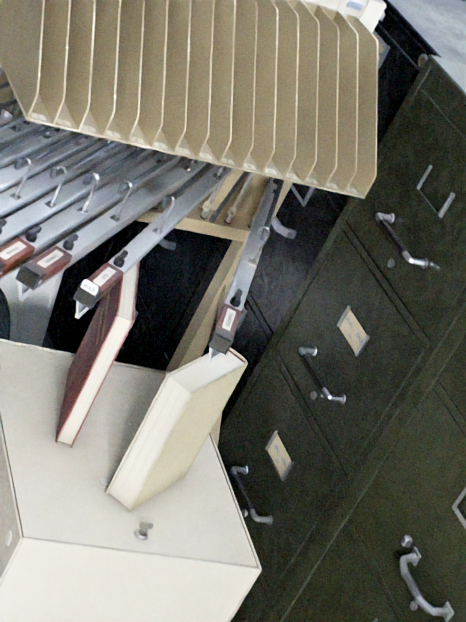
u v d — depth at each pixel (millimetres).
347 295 2389
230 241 2838
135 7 2045
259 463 2553
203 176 2268
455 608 2032
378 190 2355
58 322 3519
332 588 2297
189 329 2673
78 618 2015
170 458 2032
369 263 2347
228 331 1878
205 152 2095
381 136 2434
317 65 2179
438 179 2219
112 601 2012
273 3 2171
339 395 2366
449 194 2189
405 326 2236
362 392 2311
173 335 2991
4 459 2013
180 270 3018
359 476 2276
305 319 2491
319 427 2406
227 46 2114
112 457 2123
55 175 1904
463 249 2140
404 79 2400
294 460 2455
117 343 2003
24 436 2072
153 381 2345
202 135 2058
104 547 1947
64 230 1923
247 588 2073
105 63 2012
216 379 1979
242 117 2122
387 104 2432
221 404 2077
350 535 2276
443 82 2243
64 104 2016
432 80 2269
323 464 2377
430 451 2132
